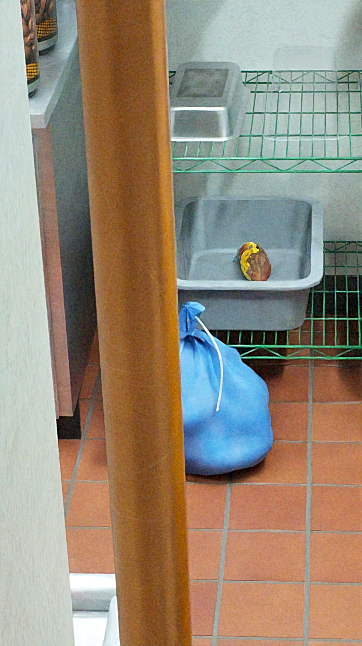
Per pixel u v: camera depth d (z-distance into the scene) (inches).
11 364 20.11
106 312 16.38
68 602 24.78
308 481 127.52
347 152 144.54
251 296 130.98
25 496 21.13
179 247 137.95
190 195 147.81
